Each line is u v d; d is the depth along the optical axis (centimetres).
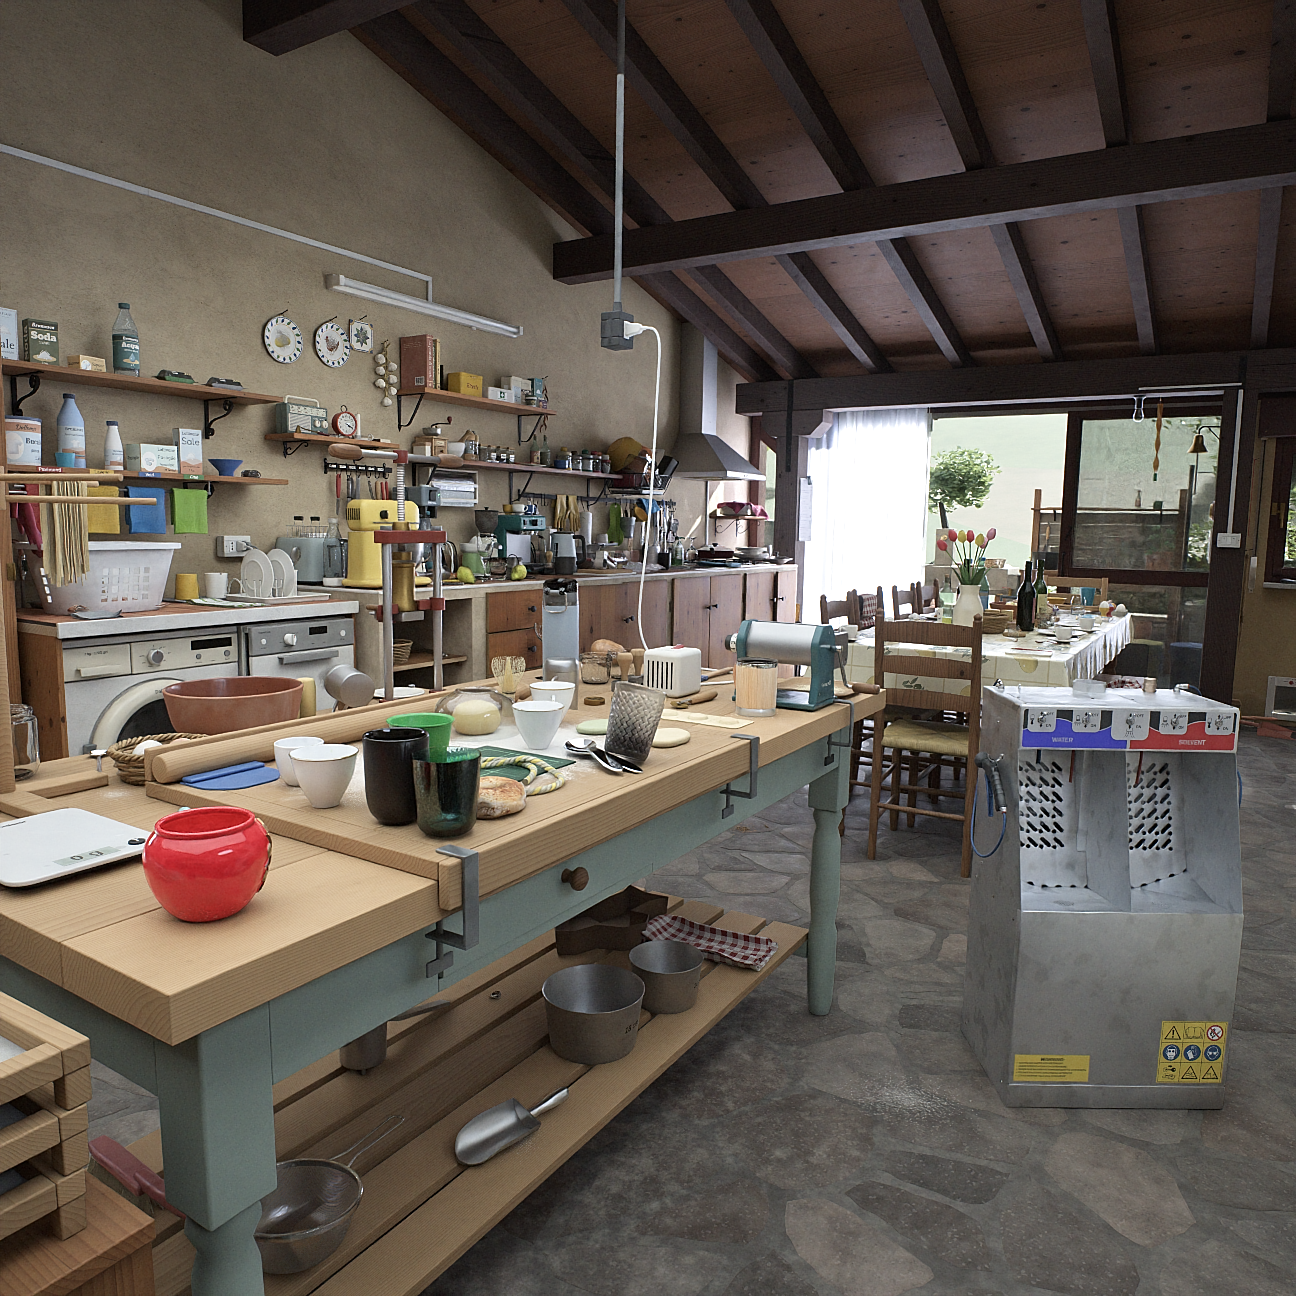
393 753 108.2
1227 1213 163.0
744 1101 195.2
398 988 104.8
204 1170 85.6
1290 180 363.3
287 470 400.3
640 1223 159.9
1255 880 324.6
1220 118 383.8
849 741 203.6
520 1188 140.0
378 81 423.3
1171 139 374.8
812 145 443.4
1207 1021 190.6
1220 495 561.5
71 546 131.5
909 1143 182.4
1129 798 211.2
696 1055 212.3
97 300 327.9
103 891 95.1
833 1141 182.5
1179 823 210.4
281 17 352.8
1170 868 209.2
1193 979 189.5
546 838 112.8
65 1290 68.5
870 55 379.1
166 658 301.5
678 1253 153.2
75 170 316.4
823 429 701.1
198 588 352.8
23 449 293.1
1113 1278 148.3
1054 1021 191.3
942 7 348.6
